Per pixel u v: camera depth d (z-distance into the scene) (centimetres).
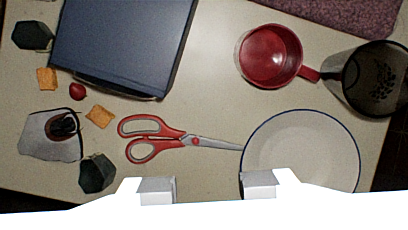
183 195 66.3
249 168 62.4
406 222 5.9
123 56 48.9
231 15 62.1
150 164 65.6
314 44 62.6
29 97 64.2
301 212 6.5
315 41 62.5
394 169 131.8
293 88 63.6
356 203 6.7
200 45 62.8
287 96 63.8
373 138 64.7
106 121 62.3
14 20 62.4
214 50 62.9
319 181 64.8
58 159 64.5
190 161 65.5
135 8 48.0
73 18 48.3
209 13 62.0
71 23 48.4
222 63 63.1
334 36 62.4
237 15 62.0
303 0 57.8
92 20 48.3
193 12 55.2
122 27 48.4
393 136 130.4
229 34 62.5
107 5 48.0
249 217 6.4
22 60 63.3
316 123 61.7
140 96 52.7
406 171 132.0
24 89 64.0
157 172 65.8
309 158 64.6
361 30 58.8
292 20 62.1
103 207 9.6
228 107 64.1
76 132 63.1
